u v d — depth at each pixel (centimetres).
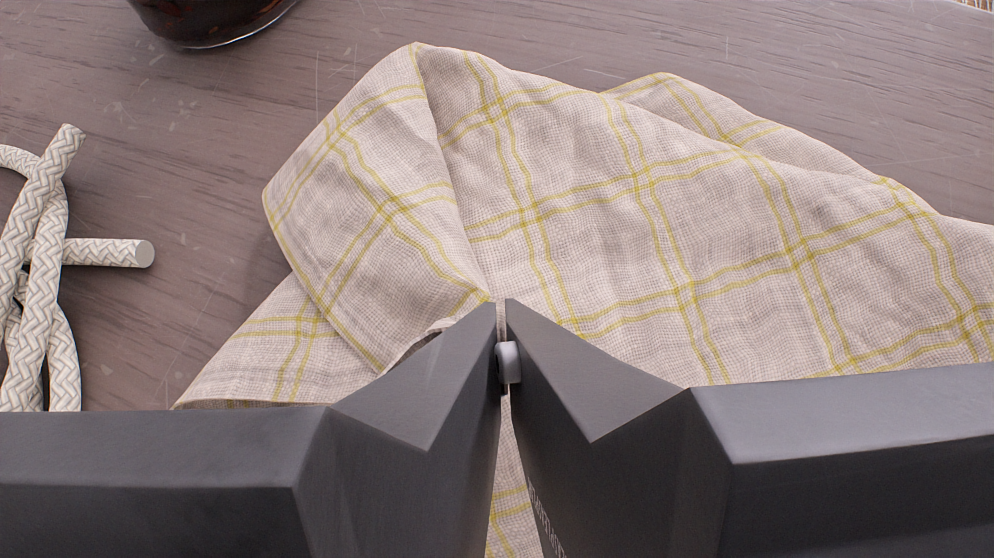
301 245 12.9
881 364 12.0
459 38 17.8
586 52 16.9
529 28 17.5
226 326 15.3
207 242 16.4
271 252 15.9
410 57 13.7
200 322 15.5
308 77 18.1
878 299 12.1
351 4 19.1
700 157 13.5
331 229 12.3
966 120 14.4
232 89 18.5
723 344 12.6
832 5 16.4
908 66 15.2
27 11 22.7
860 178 13.5
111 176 18.0
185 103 18.6
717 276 13.0
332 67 18.1
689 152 13.6
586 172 13.5
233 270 15.9
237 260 16.0
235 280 15.8
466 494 6.5
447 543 5.6
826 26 16.1
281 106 17.9
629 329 12.6
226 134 17.8
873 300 12.2
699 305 12.8
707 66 16.1
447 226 11.4
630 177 13.5
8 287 15.1
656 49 16.6
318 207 12.7
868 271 12.2
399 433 5.2
